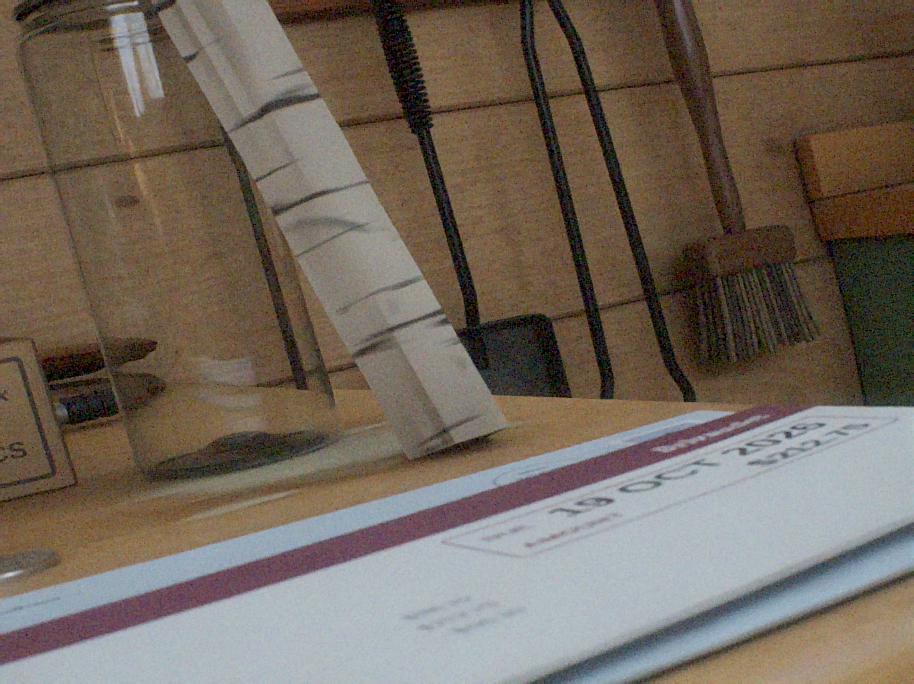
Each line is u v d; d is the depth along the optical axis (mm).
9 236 729
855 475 221
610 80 913
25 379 389
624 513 227
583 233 902
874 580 172
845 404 1010
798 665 154
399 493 299
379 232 339
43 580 272
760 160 974
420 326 336
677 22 872
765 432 269
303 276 810
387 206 836
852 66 1020
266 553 256
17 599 251
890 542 188
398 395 338
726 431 278
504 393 826
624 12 920
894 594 170
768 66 981
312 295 812
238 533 286
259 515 302
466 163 861
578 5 902
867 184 995
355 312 339
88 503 360
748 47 971
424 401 334
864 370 1007
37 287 736
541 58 888
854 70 1021
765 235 895
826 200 976
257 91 341
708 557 190
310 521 278
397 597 201
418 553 226
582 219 901
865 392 1013
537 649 163
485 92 868
